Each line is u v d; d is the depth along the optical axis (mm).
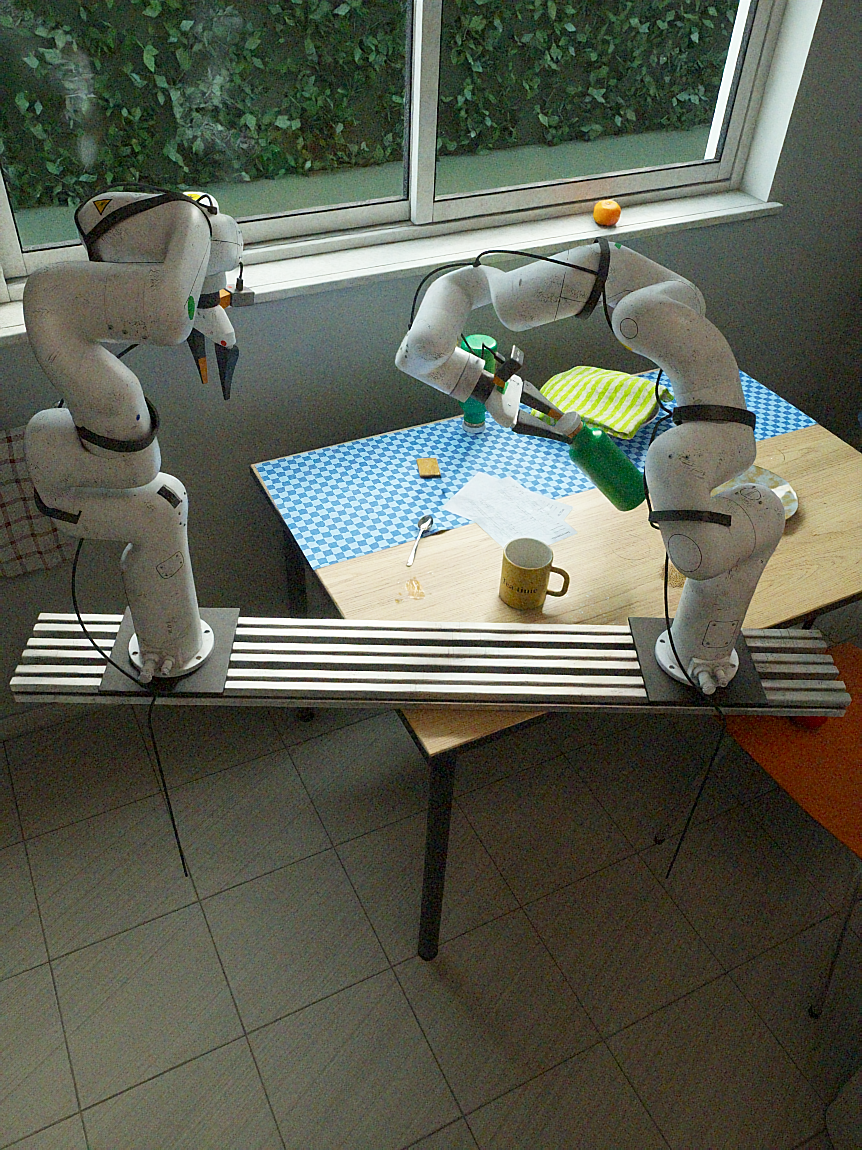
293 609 2065
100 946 1867
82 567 2047
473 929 1928
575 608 1581
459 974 1853
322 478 1833
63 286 980
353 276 1881
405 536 1707
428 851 1621
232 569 2247
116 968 1835
